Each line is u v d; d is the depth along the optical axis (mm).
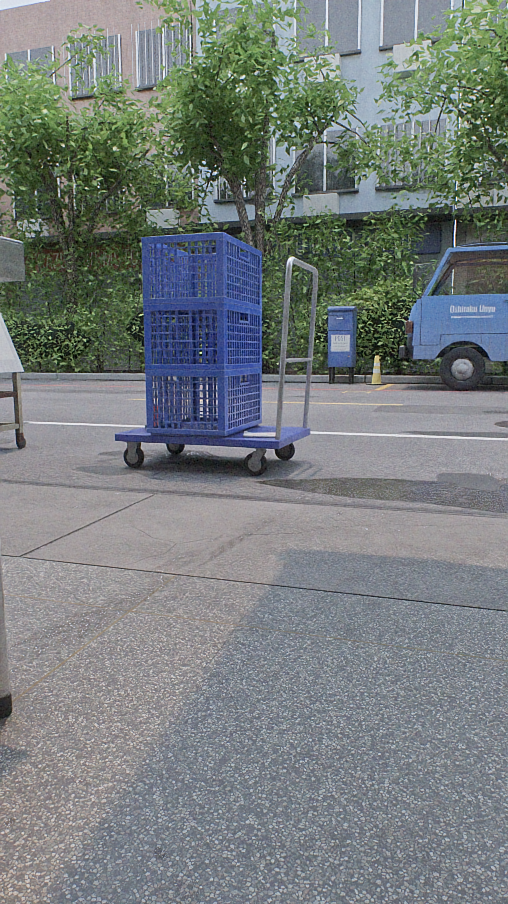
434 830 690
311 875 631
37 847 667
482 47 9265
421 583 1428
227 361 2666
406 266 11045
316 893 610
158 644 1132
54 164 13389
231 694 966
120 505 2168
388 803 731
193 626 1206
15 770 791
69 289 14032
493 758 812
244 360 2886
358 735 861
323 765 799
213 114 11755
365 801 735
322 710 922
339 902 600
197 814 715
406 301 10978
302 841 675
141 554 1639
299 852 660
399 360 11353
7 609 1289
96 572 1505
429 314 8500
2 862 648
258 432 2874
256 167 12080
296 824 699
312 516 2016
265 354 12950
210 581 1444
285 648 1116
